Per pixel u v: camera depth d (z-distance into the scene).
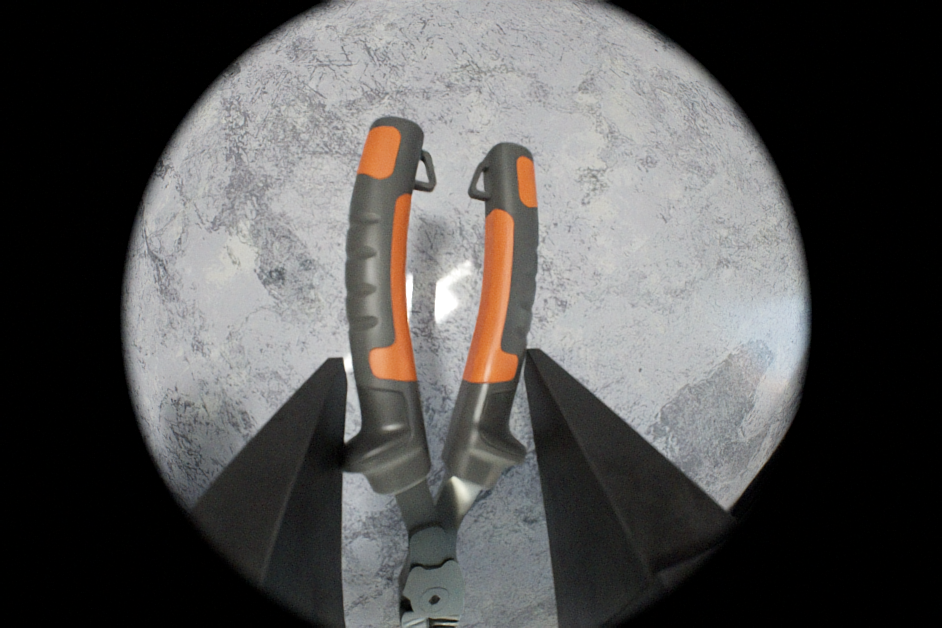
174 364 0.162
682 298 0.178
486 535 0.167
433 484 0.167
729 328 0.178
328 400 0.083
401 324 0.091
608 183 0.177
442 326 0.169
